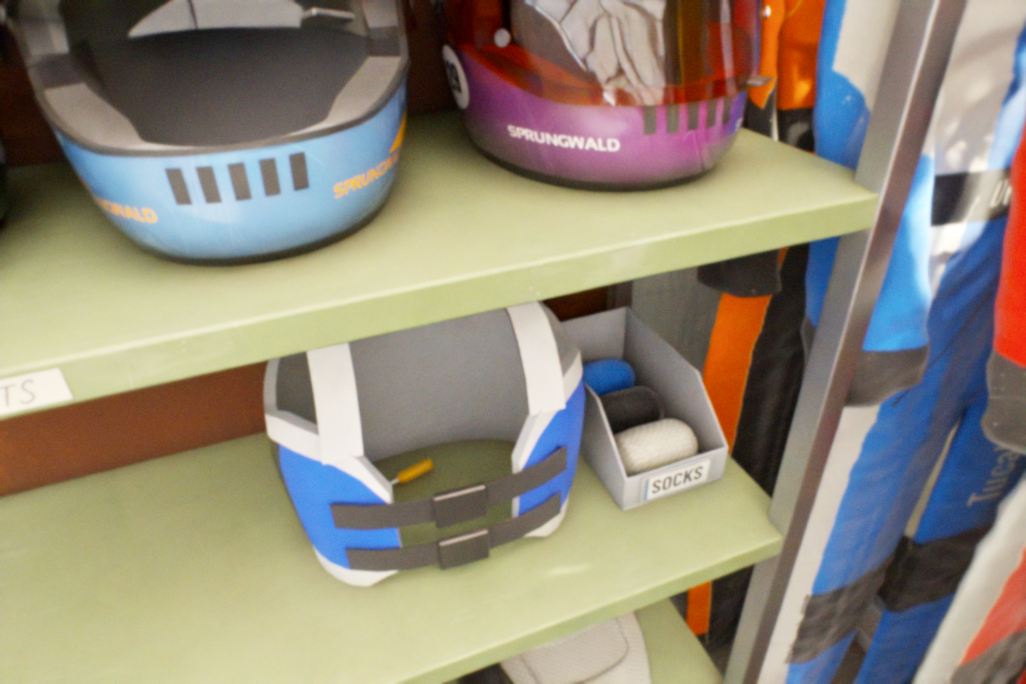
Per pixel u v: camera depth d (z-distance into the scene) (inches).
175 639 24.70
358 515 23.18
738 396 36.13
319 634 24.69
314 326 15.16
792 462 26.20
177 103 22.49
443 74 29.09
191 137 22.58
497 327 30.53
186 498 30.84
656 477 28.76
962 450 34.22
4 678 23.62
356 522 23.38
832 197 19.51
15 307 15.41
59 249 18.20
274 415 23.04
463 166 23.01
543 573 26.67
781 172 21.49
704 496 29.87
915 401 28.29
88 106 16.28
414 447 33.17
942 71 18.03
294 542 28.44
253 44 23.41
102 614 25.71
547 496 26.48
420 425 32.68
